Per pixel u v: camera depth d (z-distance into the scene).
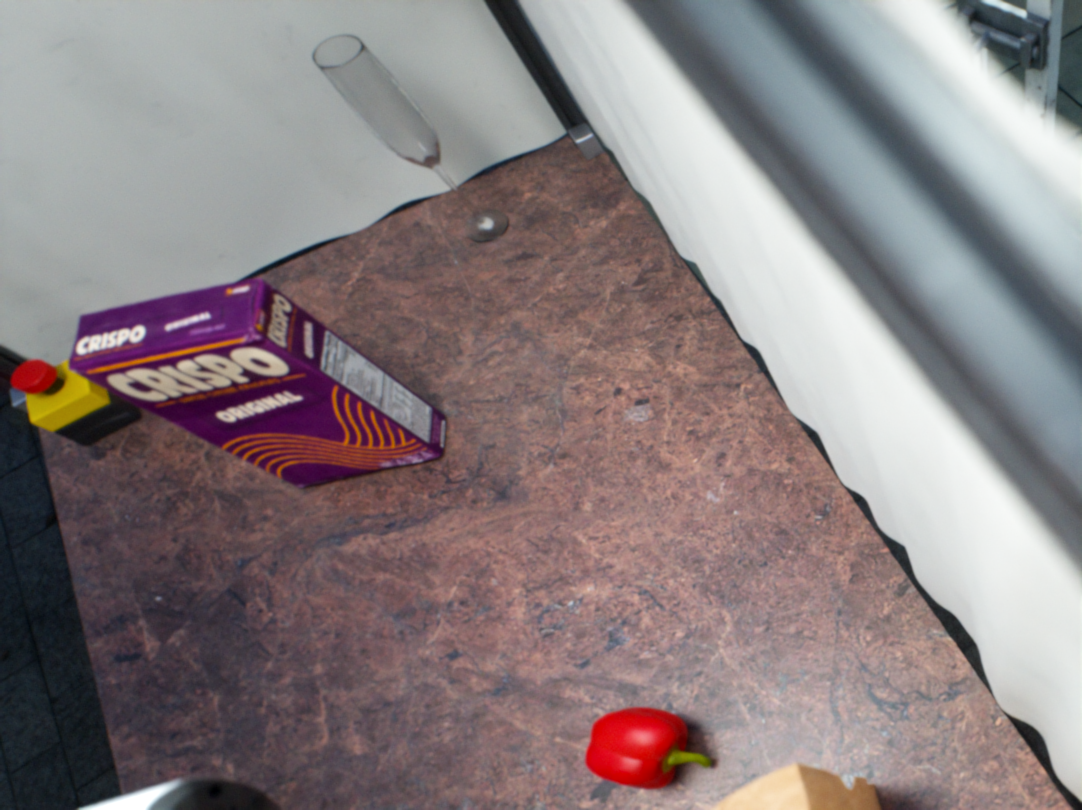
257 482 0.798
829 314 0.352
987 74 0.119
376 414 0.723
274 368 0.645
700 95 0.153
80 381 0.786
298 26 0.762
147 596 0.751
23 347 0.829
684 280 0.893
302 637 0.731
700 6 0.127
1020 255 0.109
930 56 0.137
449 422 0.822
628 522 0.771
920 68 0.120
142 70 0.720
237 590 0.751
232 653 0.726
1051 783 0.661
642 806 0.663
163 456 0.812
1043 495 0.112
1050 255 0.105
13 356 0.816
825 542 0.757
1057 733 0.551
